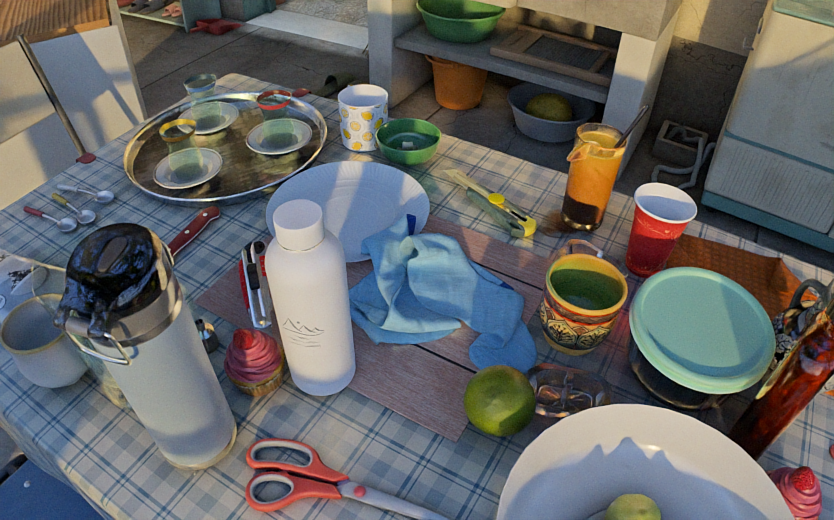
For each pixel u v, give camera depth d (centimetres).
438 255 73.9
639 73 189.7
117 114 149.0
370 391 61.0
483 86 254.0
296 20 333.6
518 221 79.7
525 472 49.3
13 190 146.5
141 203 83.3
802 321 55.6
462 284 71.9
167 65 289.2
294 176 86.0
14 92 113.9
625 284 61.6
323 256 48.2
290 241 46.5
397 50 239.6
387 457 55.8
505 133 242.9
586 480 52.7
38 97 118.9
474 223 81.8
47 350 53.5
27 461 82.8
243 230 79.3
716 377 53.4
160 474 53.1
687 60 224.5
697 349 56.2
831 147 168.2
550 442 50.9
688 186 218.2
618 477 53.0
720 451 50.1
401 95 258.1
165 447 49.9
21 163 143.1
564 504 51.2
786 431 58.4
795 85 163.2
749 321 58.6
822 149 170.1
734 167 190.1
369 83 268.7
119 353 39.6
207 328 62.8
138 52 302.9
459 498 53.0
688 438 51.7
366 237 78.5
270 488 52.9
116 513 50.1
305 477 53.9
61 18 132.9
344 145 94.7
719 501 50.0
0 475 82.3
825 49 152.5
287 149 91.0
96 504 54.0
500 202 81.9
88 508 78.2
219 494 52.1
